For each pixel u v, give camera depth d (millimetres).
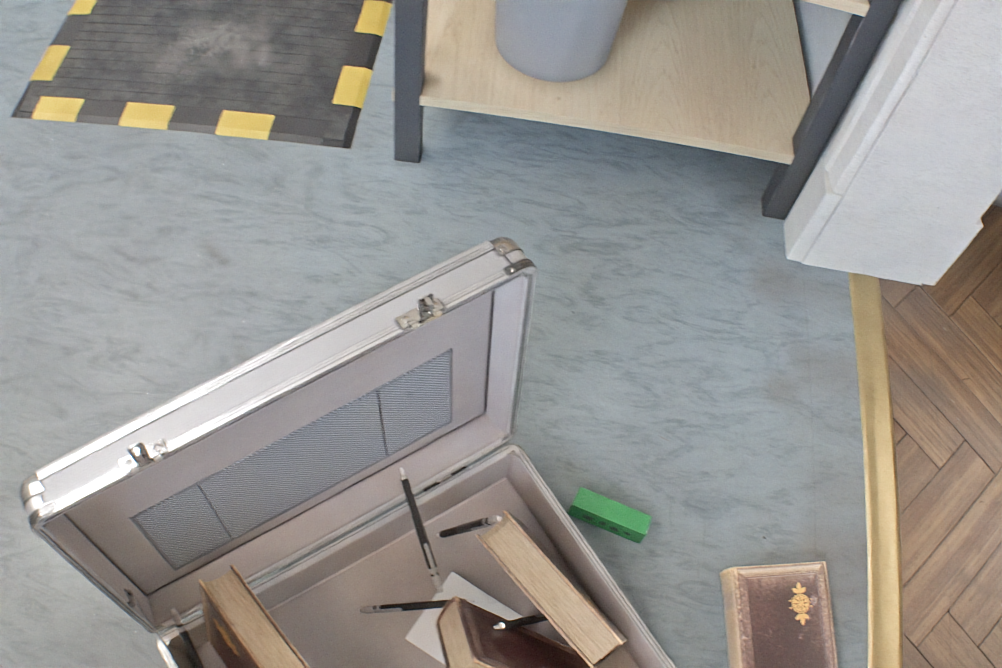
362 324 708
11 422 1032
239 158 1261
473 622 852
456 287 731
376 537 970
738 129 1185
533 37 1123
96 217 1192
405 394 869
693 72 1231
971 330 1234
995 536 1073
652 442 1104
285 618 951
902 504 1088
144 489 724
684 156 1335
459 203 1253
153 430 648
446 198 1256
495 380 935
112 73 1323
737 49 1267
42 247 1161
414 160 1275
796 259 1254
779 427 1128
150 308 1131
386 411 873
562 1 1052
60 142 1253
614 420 1114
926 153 1020
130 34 1369
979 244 1318
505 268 740
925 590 1031
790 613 967
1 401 1044
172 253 1174
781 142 1182
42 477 618
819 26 1266
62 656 901
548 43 1124
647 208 1279
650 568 1025
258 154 1267
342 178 1258
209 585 830
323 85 1336
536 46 1135
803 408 1145
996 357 1215
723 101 1209
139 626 932
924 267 1222
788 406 1144
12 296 1119
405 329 706
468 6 1256
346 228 1217
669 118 1181
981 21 827
